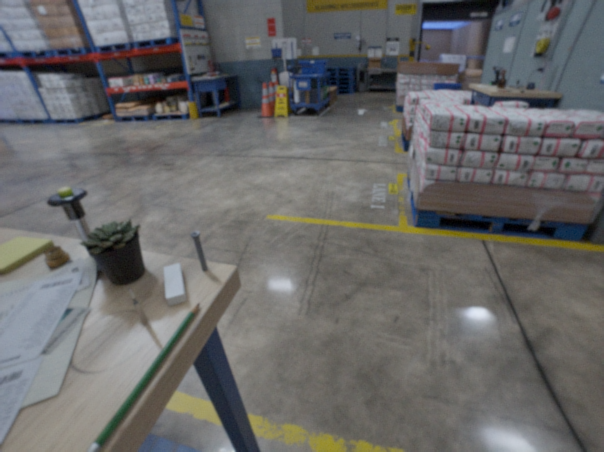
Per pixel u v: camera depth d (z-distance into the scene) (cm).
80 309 32.0
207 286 35.7
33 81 723.4
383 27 920.1
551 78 251.0
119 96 819.9
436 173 194.5
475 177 188.8
